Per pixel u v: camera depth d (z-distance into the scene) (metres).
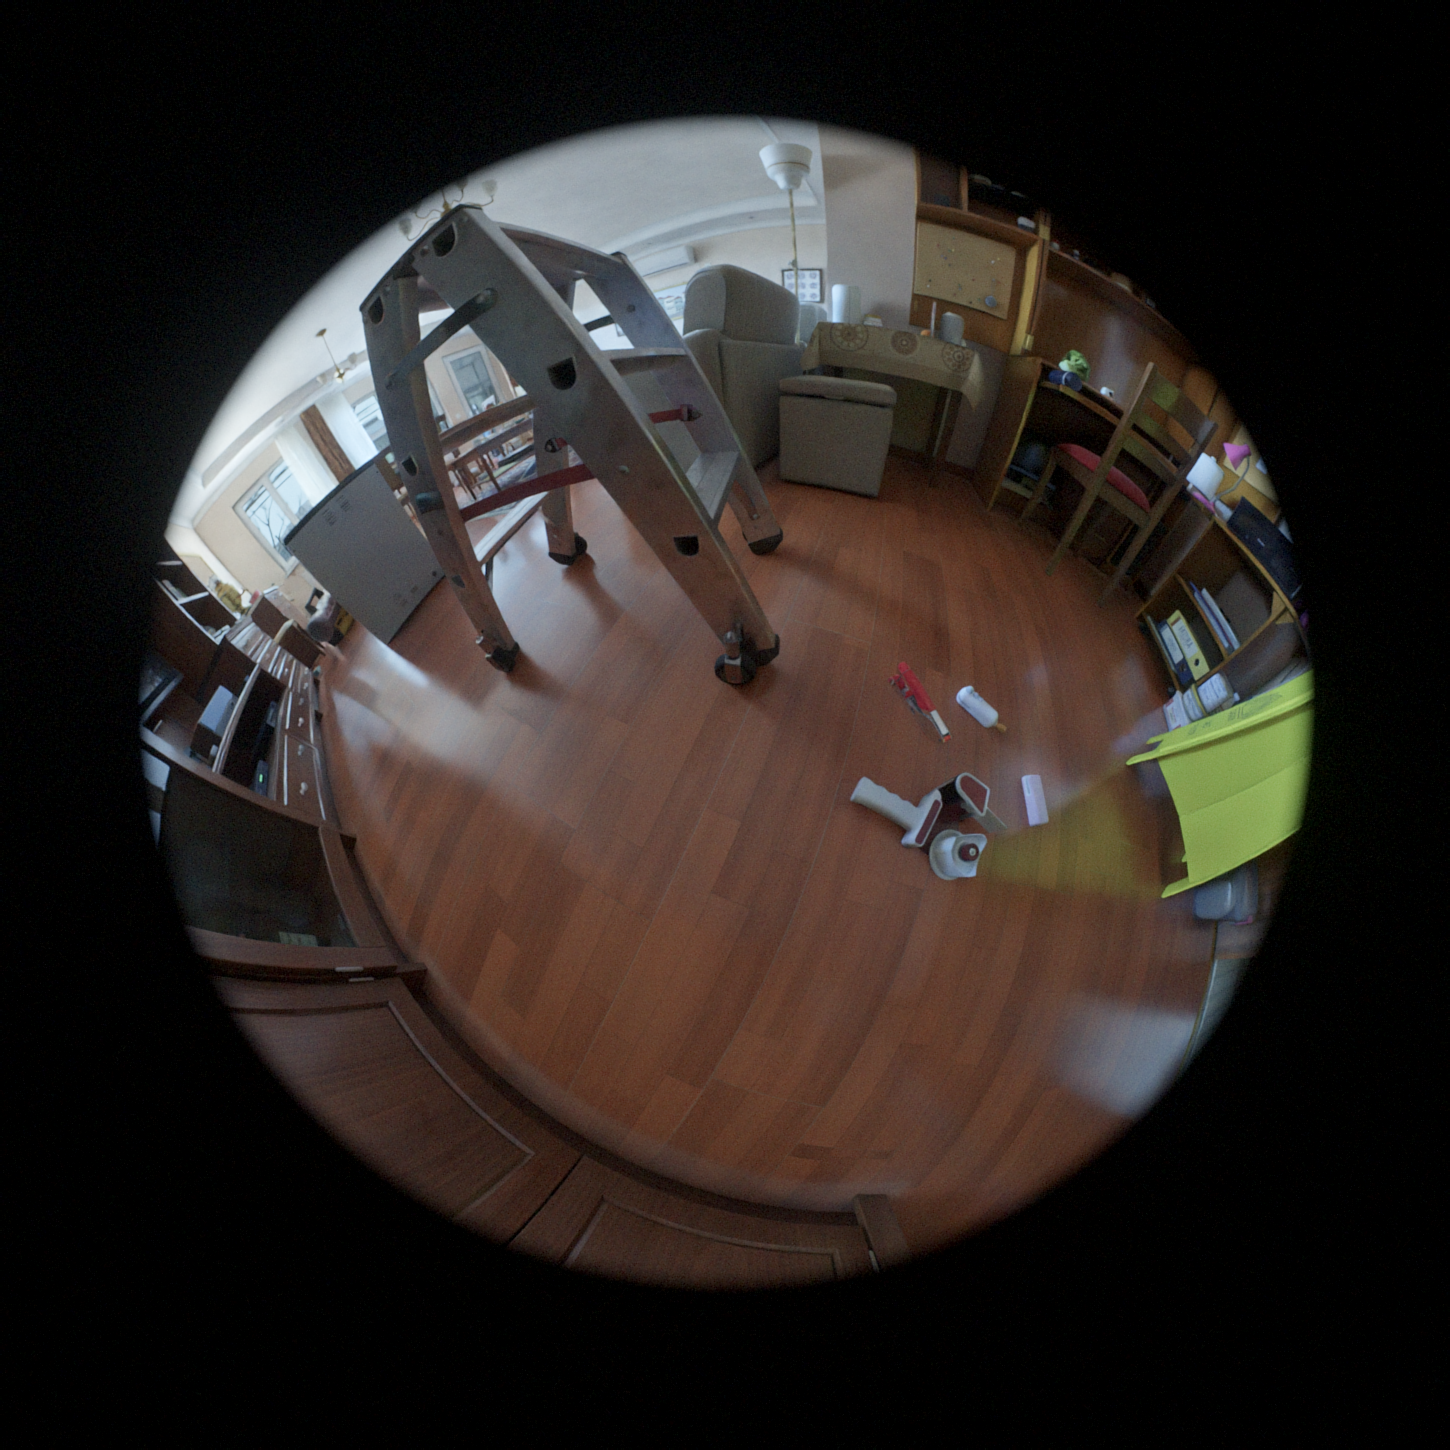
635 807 0.477
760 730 0.525
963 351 0.438
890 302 0.514
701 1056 0.267
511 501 0.326
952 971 0.284
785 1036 0.277
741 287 0.399
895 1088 0.191
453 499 0.296
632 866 0.429
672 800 0.478
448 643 0.774
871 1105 0.181
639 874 0.422
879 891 0.374
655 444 0.245
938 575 0.697
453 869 0.424
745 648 0.539
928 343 0.482
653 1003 0.316
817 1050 0.258
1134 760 0.332
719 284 0.370
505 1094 0.169
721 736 0.526
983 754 0.451
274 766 0.268
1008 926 0.295
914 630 0.605
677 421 0.832
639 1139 0.164
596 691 0.599
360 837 0.448
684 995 0.323
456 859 0.434
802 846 0.424
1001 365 0.512
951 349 0.456
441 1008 0.261
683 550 0.379
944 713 0.502
